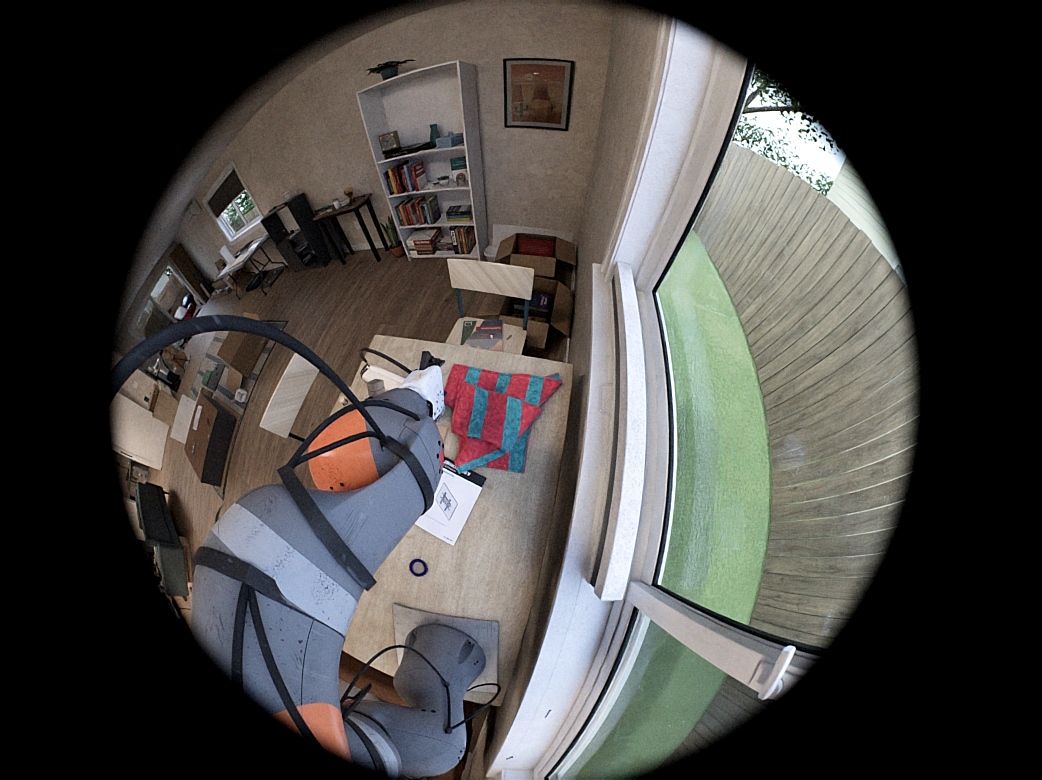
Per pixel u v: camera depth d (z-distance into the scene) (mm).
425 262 2112
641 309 637
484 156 1315
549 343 1692
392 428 236
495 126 1058
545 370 755
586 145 1100
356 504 147
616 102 466
